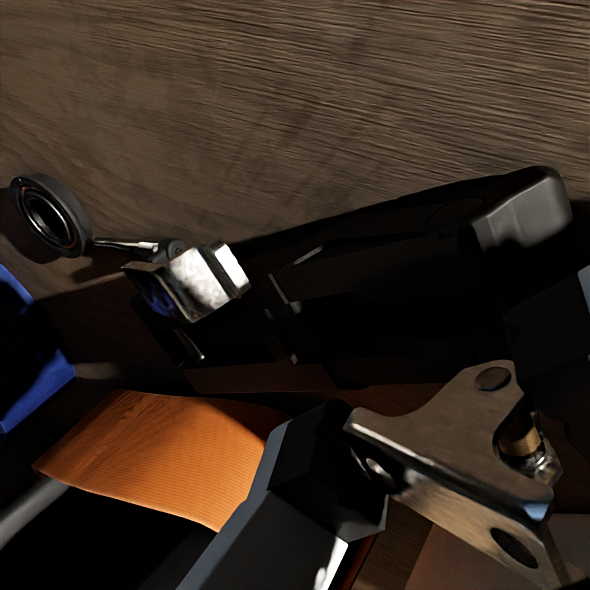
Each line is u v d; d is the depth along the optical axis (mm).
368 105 111
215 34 118
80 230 190
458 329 113
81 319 255
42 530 236
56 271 235
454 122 104
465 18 91
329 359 136
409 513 217
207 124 136
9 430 285
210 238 107
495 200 93
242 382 161
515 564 62
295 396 202
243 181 143
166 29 123
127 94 143
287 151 129
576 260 100
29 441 430
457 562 175
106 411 235
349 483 83
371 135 115
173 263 107
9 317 259
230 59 120
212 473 179
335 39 105
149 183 163
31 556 232
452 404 71
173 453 188
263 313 135
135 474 184
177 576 157
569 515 162
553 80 91
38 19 142
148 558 257
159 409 215
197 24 118
